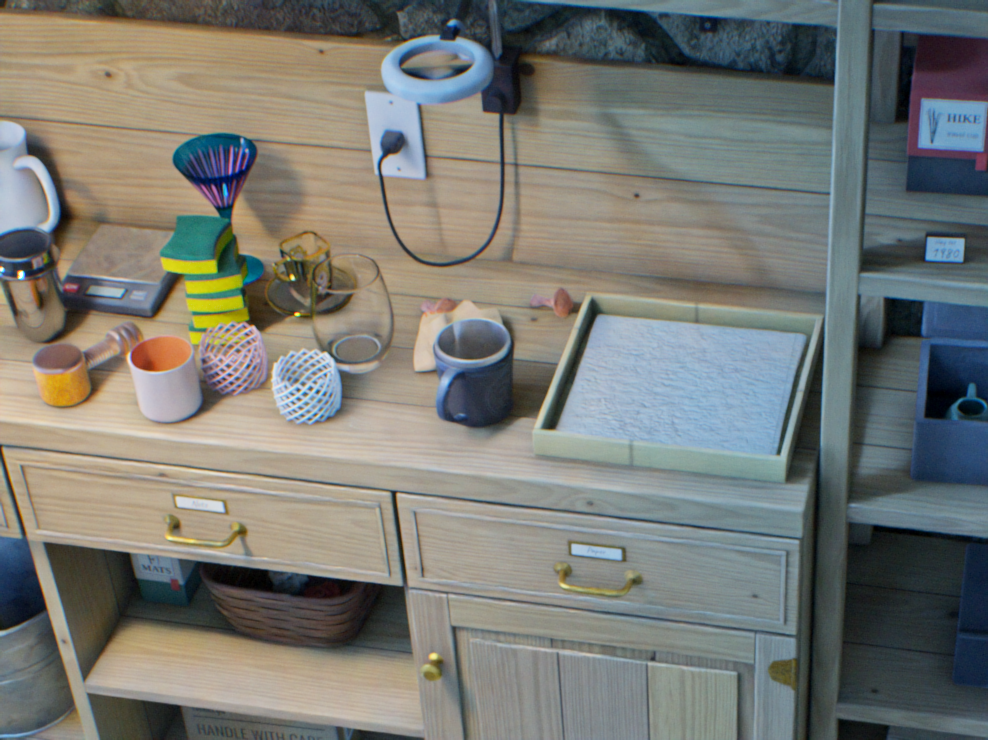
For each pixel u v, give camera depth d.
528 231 2.931
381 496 2.717
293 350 2.840
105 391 2.786
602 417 2.702
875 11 2.240
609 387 2.744
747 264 2.899
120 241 2.976
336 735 3.275
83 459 2.773
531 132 2.824
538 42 2.770
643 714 2.895
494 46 2.721
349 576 2.825
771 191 2.814
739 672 2.814
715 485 2.634
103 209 3.045
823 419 2.612
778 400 2.719
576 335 2.794
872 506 2.695
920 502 2.699
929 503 2.697
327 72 2.822
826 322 2.516
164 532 2.836
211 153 2.887
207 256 2.757
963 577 2.960
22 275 2.764
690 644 2.787
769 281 2.911
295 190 2.959
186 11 2.827
